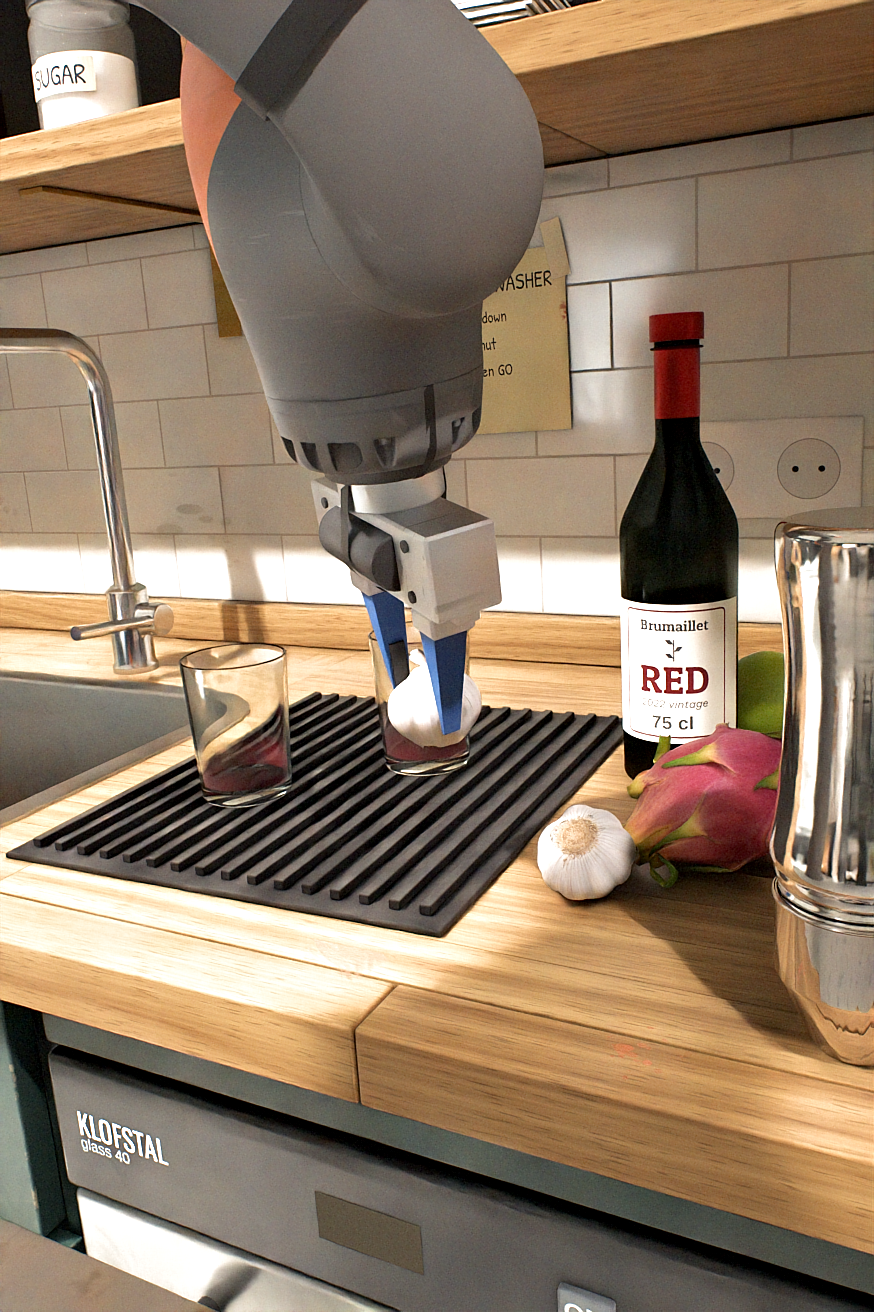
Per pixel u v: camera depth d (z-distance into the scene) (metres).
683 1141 0.408
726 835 0.564
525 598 1.060
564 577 1.036
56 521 1.328
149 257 1.169
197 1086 0.578
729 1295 0.446
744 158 0.875
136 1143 0.604
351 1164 0.529
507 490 1.041
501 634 1.065
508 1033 0.462
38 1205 0.656
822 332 0.880
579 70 0.660
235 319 1.129
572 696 0.937
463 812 0.678
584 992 0.488
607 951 0.522
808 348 0.888
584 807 0.575
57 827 0.694
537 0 0.700
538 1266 0.490
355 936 0.552
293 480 1.153
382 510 0.515
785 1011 0.465
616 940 0.531
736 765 0.567
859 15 0.589
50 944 0.564
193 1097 0.576
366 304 0.436
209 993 0.510
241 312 0.478
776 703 0.744
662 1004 0.475
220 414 1.176
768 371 0.906
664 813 0.574
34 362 1.282
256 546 1.197
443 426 0.485
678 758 0.582
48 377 1.278
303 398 0.476
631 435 0.973
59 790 0.783
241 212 0.430
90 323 1.229
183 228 1.140
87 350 1.035
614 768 0.761
